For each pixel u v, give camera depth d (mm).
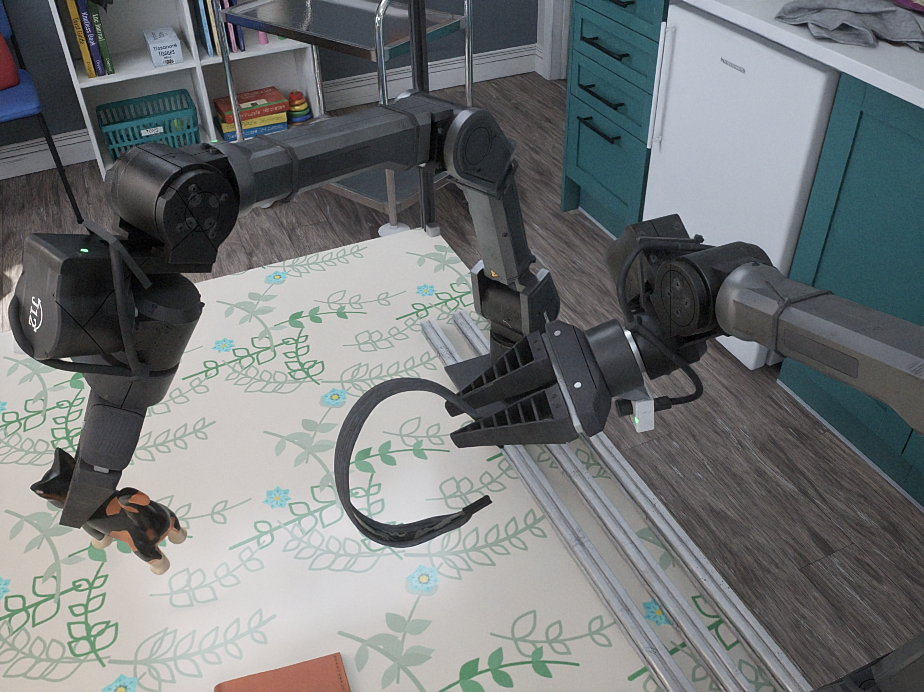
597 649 782
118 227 549
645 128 2308
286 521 912
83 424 568
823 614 1639
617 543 869
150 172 512
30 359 1144
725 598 802
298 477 962
